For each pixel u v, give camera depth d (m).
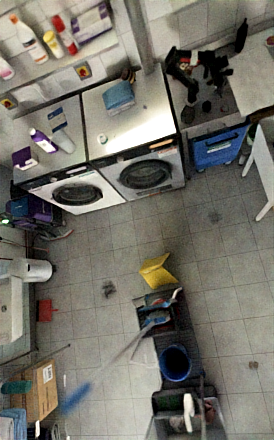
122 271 2.445
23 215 2.188
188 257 2.287
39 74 1.419
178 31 1.547
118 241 2.534
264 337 1.963
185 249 2.312
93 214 2.698
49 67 1.408
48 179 1.824
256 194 2.240
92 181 1.985
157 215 2.475
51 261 2.715
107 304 2.410
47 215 2.344
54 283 2.639
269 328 1.967
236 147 1.994
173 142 1.612
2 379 1.601
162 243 2.391
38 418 1.927
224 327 2.063
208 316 2.119
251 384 1.915
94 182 2.009
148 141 1.560
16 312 1.843
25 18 1.341
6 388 1.825
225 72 1.389
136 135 1.595
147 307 1.661
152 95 1.633
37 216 2.208
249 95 1.531
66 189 1.951
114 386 2.211
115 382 2.216
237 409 1.904
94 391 2.252
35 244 2.833
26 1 1.267
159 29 1.516
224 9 1.463
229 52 1.650
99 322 2.391
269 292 2.026
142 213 2.529
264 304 2.016
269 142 1.773
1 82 1.505
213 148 1.936
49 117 1.858
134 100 1.637
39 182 1.846
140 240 2.466
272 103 1.478
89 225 2.680
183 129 1.617
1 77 1.517
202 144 1.842
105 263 2.519
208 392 1.873
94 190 2.020
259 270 2.086
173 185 2.350
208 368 2.027
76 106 1.811
